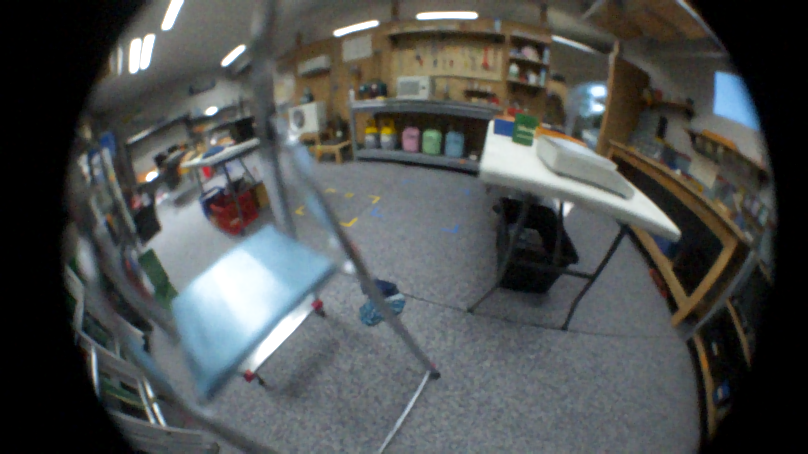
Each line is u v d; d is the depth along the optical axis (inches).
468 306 37.76
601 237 58.92
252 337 8.14
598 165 15.35
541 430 17.92
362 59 96.26
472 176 96.74
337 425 19.76
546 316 35.67
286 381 23.80
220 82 112.97
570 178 17.97
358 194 77.42
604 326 31.09
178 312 7.45
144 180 59.55
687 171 30.96
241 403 17.76
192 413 3.06
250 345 7.81
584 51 71.26
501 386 25.43
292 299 10.69
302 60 102.96
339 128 121.89
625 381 19.37
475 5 77.82
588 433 14.51
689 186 22.88
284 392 22.14
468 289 42.34
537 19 74.43
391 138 103.16
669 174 32.31
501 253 44.35
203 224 59.31
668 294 31.32
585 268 46.39
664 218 13.10
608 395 18.73
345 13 77.01
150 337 16.26
